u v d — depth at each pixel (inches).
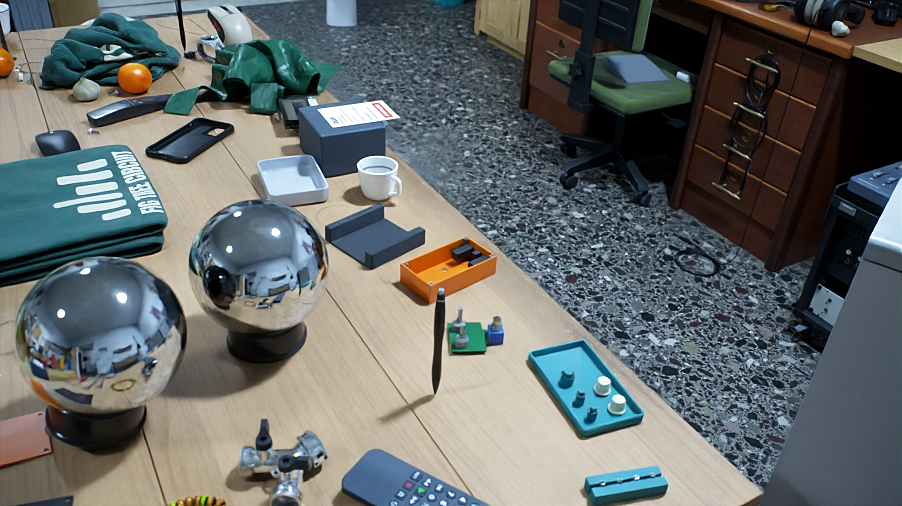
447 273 40.17
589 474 29.57
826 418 39.45
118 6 176.02
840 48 81.93
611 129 126.75
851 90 86.24
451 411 31.99
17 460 28.50
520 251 99.02
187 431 30.34
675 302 91.46
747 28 92.85
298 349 34.54
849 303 36.17
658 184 116.56
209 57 64.78
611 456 30.39
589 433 31.05
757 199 97.64
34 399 31.35
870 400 37.61
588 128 123.73
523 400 32.75
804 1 85.19
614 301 91.00
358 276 39.70
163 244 41.23
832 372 38.17
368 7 186.03
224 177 47.78
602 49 116.64
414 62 155.62
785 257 97.37
